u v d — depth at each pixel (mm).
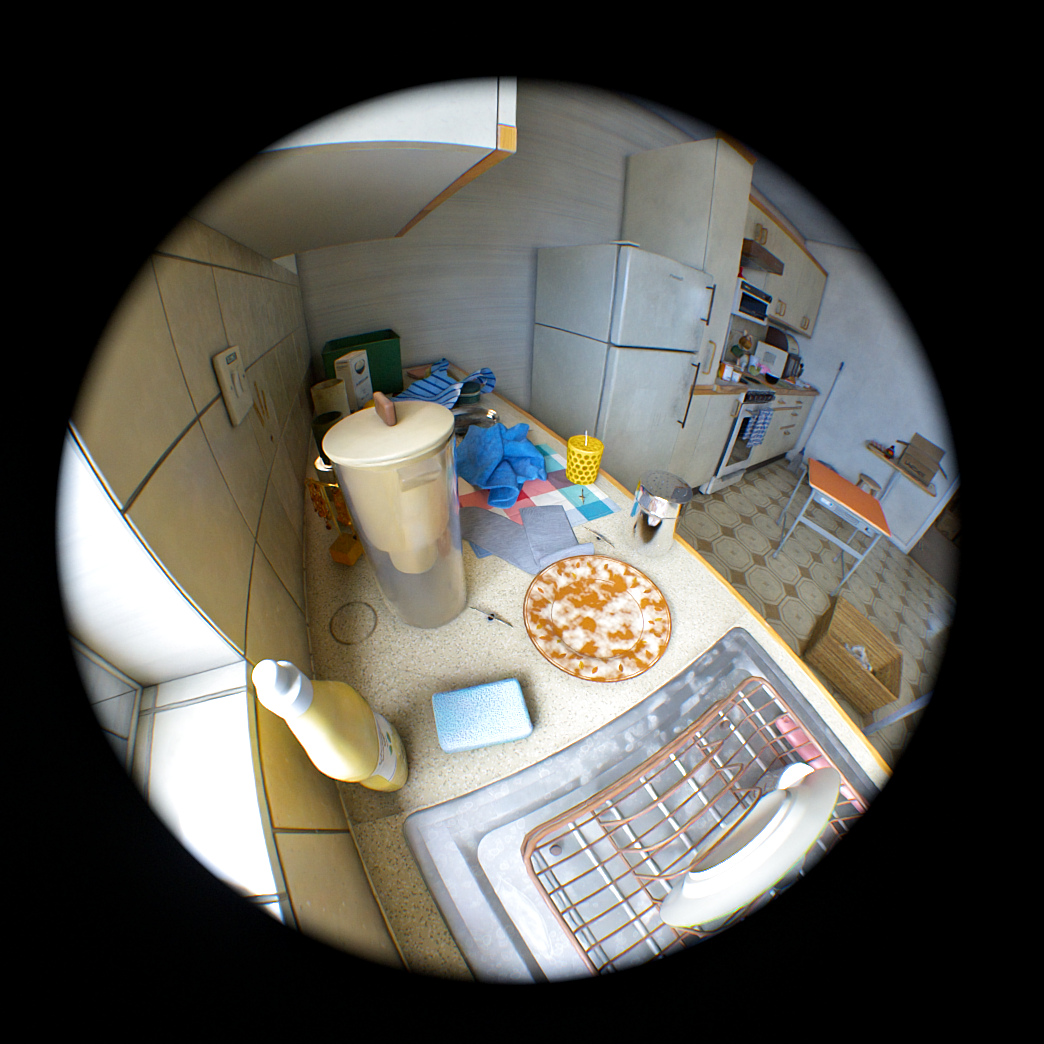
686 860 191
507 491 607
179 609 147
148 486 123
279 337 542
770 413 1780
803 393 2070
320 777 223
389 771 225
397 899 167
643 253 810
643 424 1347
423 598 443
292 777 179
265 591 288
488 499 596
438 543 523
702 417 1606
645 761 271
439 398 961
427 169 198
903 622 1236
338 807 220
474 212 976
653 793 252
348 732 175
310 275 883
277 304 524
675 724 311
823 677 1101
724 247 926
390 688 342
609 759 284
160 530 131
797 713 286
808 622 1364
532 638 382
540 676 363
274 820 126
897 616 1282
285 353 598
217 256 205
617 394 1175
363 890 157
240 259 278
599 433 1305
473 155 174
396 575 471
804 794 126
